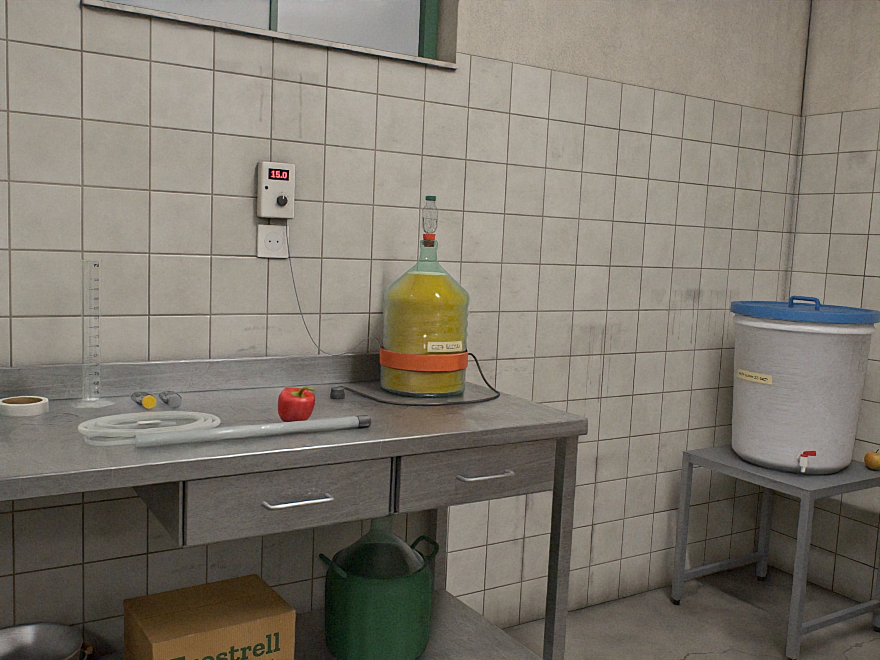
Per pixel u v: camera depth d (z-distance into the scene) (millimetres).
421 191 2387
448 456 1792
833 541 3166
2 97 1808
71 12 1859
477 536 2644
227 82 2060
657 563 3110
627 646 2667
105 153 1931
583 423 1972
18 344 1883
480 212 2503
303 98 2168
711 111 2975
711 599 3054
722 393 3191
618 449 2931
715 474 3226
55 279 1907
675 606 2981
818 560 3221
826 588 3195
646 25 2769
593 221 2744
